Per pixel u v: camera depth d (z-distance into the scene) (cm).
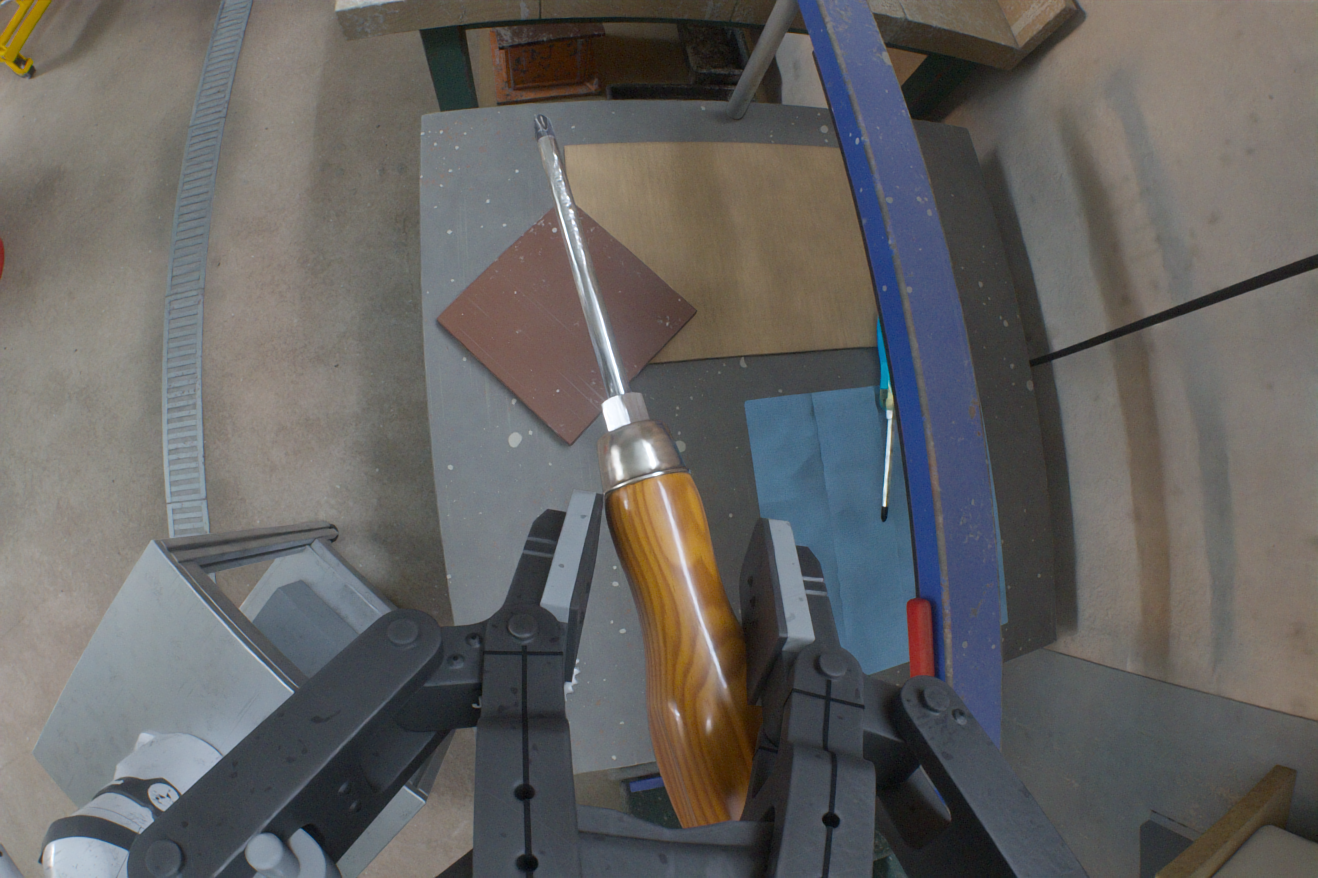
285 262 111.9
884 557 48.6
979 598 26.4
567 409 43.7
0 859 20.2
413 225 117.5
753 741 10.5
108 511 99.9
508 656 8.2
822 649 9.2
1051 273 54.2
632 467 12.4
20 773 86.0
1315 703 25.5
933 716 8.1
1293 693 27.7
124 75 105.5
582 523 11.4
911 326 27.0
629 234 46.8
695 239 47.7
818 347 48.8
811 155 50.5
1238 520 34.5
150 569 51.4
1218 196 32.2
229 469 106.6
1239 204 30.4
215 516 105.2
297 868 5.2
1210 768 34.5
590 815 6.4
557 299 44.2
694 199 48.1
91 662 48.5
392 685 7.3
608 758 43.5
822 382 49.0
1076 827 50.8
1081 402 52.7
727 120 49.8
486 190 45.5
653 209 47.4
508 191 45.9
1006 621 50.5
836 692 8.4
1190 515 39.8
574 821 5.7
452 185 45.1
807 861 5.6
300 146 114.1
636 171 47.4
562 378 43.8
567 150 46.6
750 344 47.7
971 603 26.3
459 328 43.1
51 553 95.4
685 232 47.6
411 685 7.6
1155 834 37.7
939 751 7.5
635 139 48.1
